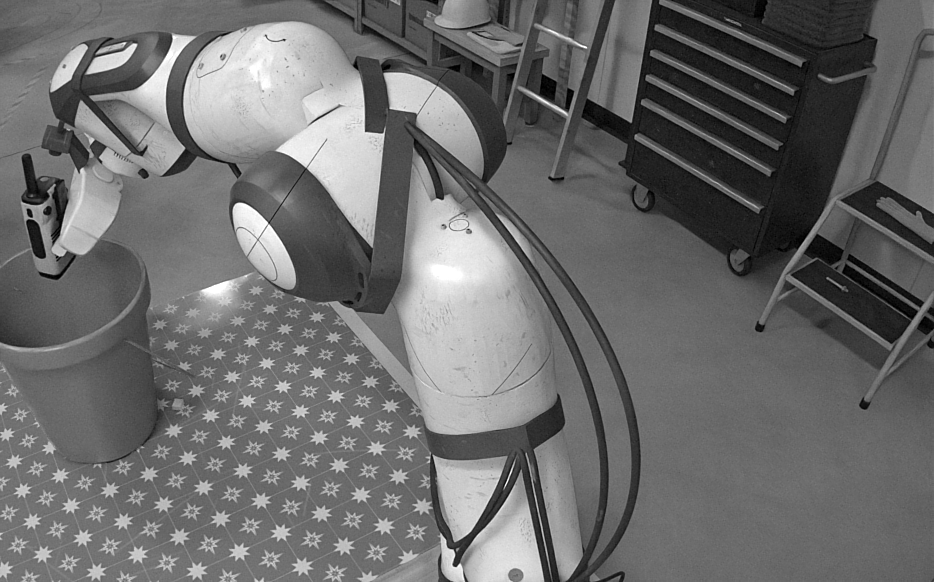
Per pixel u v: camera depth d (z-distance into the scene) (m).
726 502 2.127
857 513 2.101
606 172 3.581
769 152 2.624
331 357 1.339
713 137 2.785
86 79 0.682
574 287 0.449
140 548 1.000
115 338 0.972
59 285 1.128
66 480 1.075
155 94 0.620
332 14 5.096
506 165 3.566
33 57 4.398
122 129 0.764
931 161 2.599
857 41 2.507
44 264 0.942
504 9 4.242
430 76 0.561
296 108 0.540
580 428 2.327
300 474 1.134
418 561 1.014
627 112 3.816
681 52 2.792
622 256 3.054
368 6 4.651
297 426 1.209
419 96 0.545
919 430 2.376
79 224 0.851
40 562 0.956
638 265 3.014
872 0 2.428
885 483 2.193
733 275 3.005
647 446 2.284
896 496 2.152
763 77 2.506
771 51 2.443
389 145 0.506
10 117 3.733
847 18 2.378
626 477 2.186
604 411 2.389
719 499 2.135
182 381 1.264
